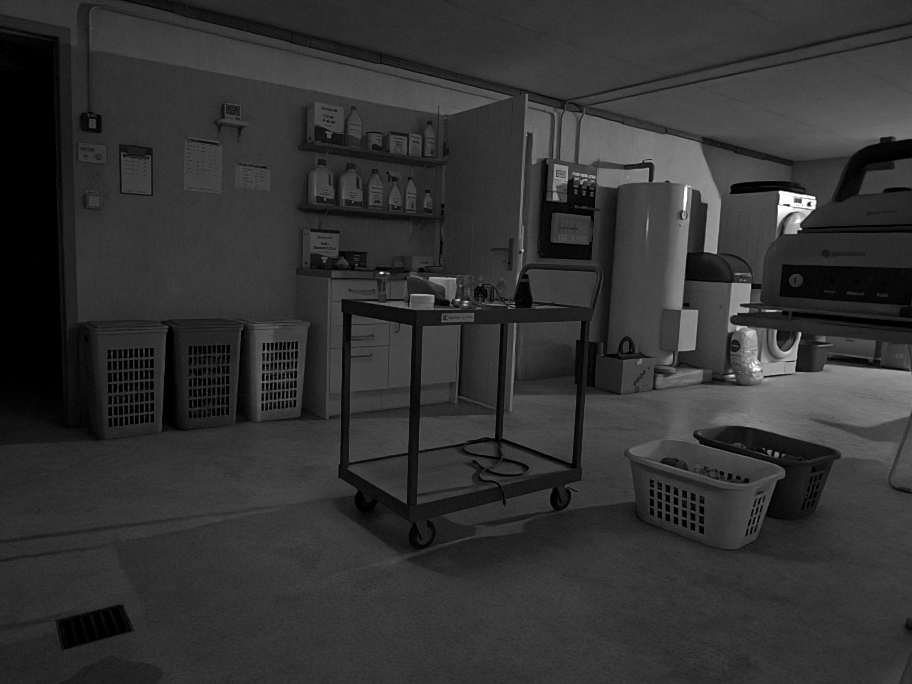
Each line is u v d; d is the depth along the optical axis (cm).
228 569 198.2
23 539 211.9
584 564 211.4
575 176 544.4
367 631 168.4
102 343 317.6
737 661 161.3
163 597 180.4
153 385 356.6
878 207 95.7
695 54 401.3
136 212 353.1
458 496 217.7
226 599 180.9
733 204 618.6
